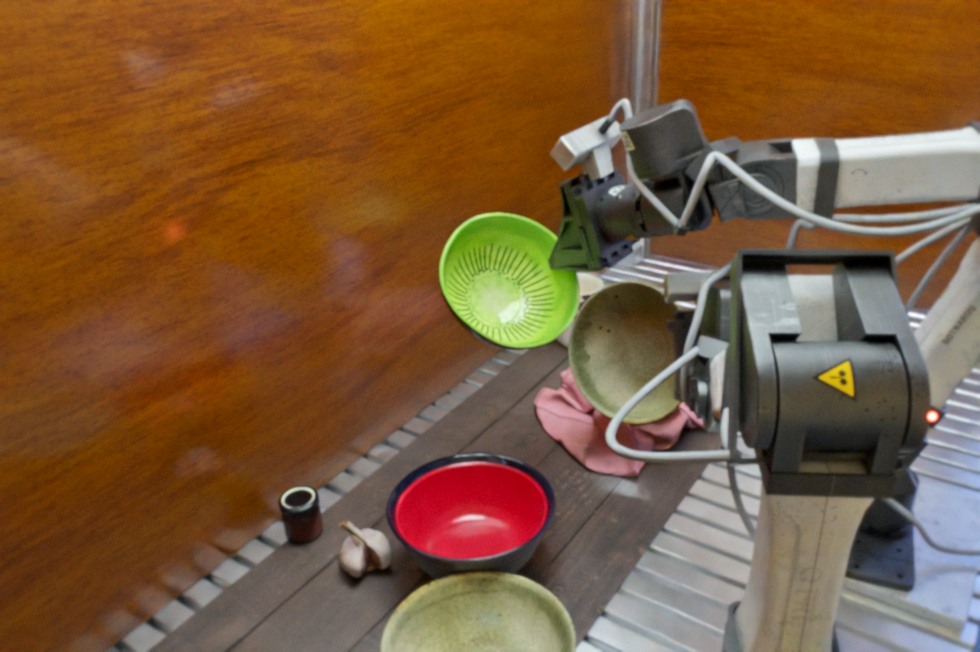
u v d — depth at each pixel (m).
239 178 0.828
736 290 0.497
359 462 1.086
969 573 0.845
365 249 1.009
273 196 0.870
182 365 0.823
